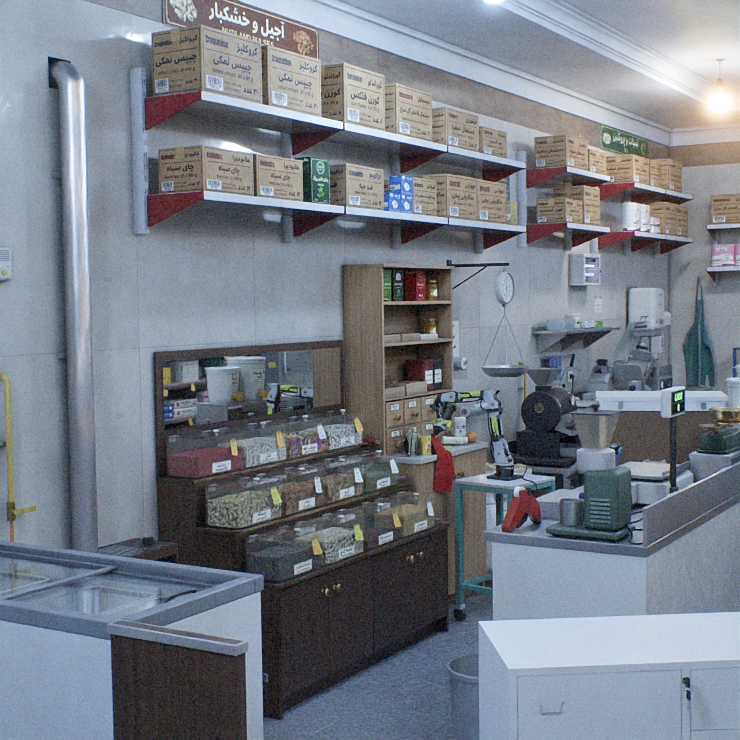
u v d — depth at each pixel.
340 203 5.793
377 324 6.306
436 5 6.360
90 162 4.782
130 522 5.022
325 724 4.827
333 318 6.333
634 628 2.916
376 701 5.095
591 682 2.631
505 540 4.218
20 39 4.460
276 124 5.518
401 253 6.941
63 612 3.298
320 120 5.545
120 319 4.947
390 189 6.269
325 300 6.264
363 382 6.372
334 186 5.803
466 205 6.886
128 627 2.990
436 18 6.655
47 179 4.588
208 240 5.428
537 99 8.550
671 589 4.211
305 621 5.029
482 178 7.700
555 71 8.266
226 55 4.960
